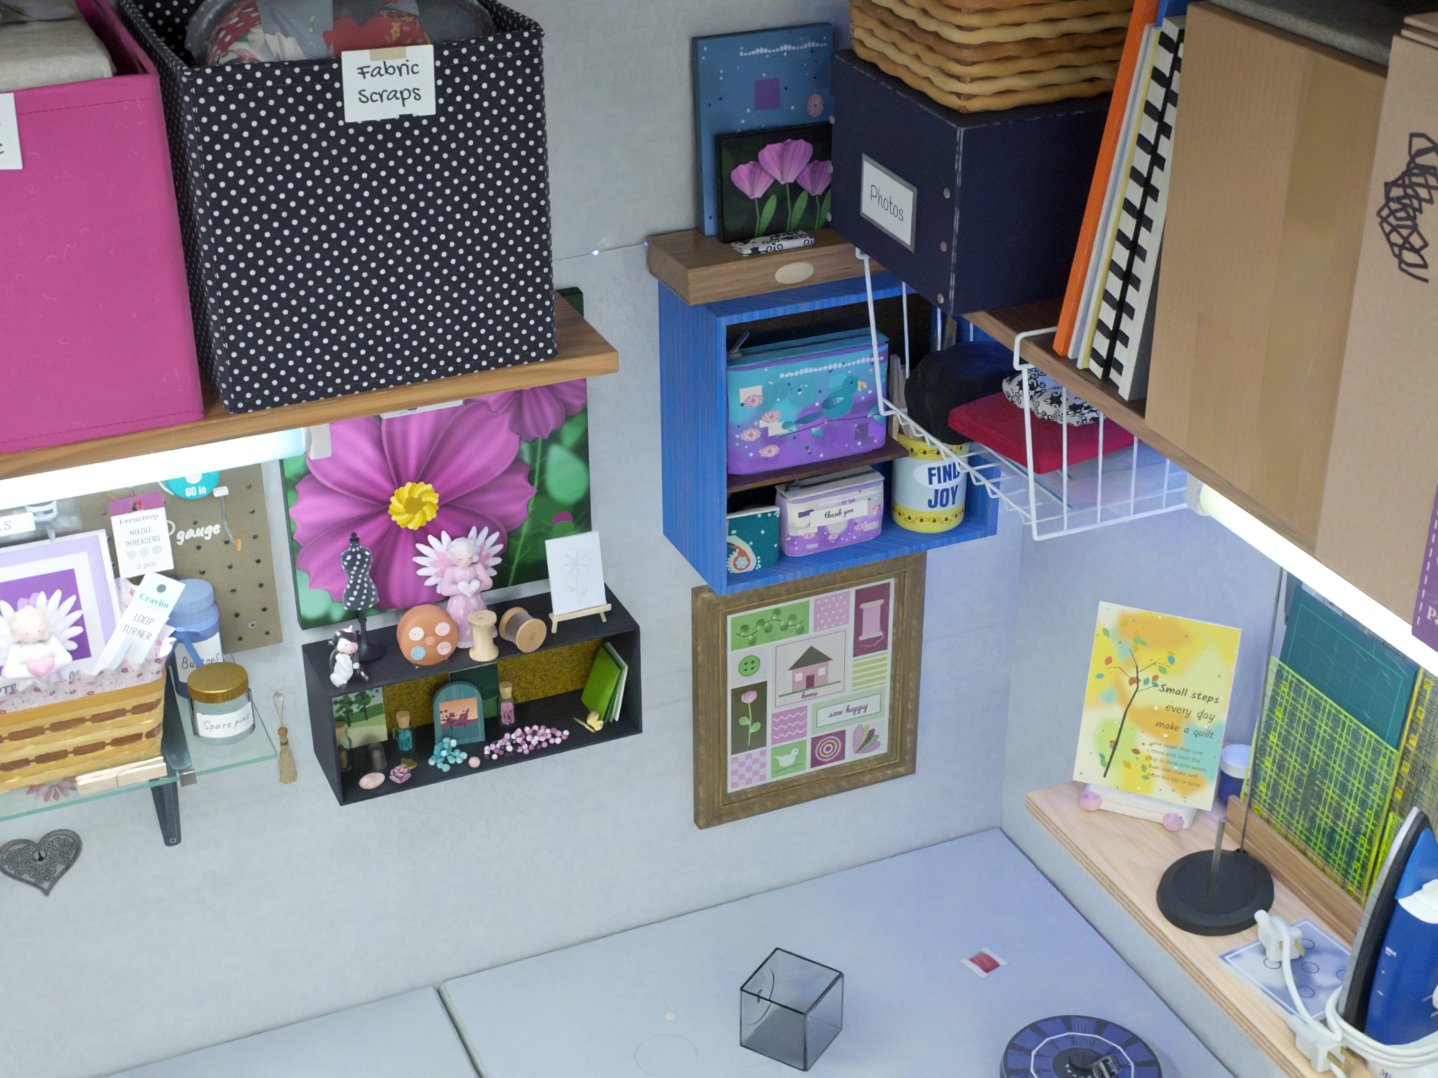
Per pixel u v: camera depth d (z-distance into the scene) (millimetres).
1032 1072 2042
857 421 1979
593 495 2046
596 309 1956
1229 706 1991
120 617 1818
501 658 1966
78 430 1504
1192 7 1342
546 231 1587
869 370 1962
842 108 1768
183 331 1503
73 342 1472
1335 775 1755
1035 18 1584
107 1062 2109
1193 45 1348
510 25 1570
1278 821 1817
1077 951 2272
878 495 2044
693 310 1899
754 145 1883
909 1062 2119
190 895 2061
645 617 2137
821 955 2267
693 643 2170
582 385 1964
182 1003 2114
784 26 1906
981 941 2287
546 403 1957
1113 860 1833
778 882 2378
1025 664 2348
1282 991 1666
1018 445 1741
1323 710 1742
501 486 1977
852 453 2000
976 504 2104
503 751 2033
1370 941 1555
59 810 1959
